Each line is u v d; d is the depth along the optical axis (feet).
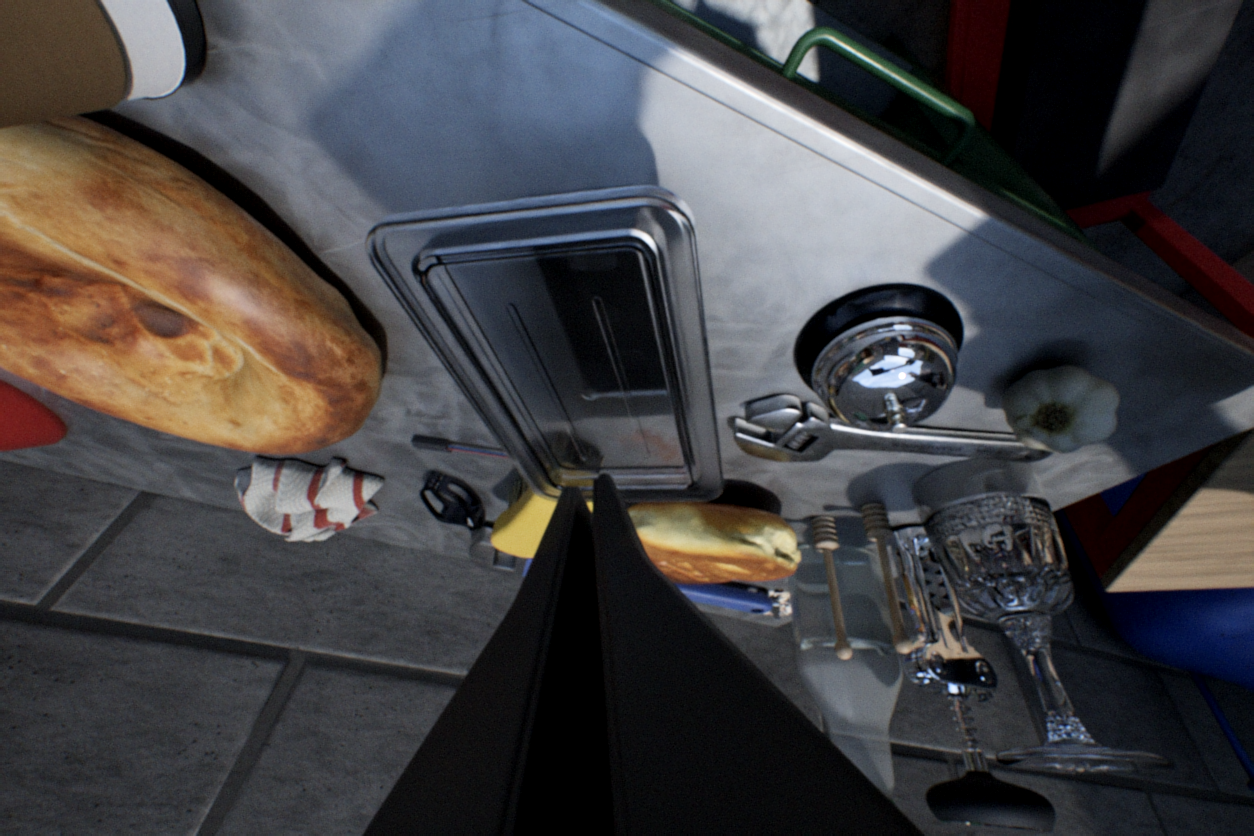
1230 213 3.377
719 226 0.700
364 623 1.582
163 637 1.383
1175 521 1.416
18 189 0.579
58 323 0.844
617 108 0.590
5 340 0.846
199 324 0.876
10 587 1.320
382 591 1.655
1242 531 1.430
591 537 0.271
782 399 0.954
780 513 1.349
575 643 0.197
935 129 2.054
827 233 0.695
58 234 0.606
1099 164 2.449
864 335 0.738
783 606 1.908
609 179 0.659
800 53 0.877
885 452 1.091
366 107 0.612
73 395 0.925
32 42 0.418
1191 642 2.480
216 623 1.441
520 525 1.160
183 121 0.643
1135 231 2.913
